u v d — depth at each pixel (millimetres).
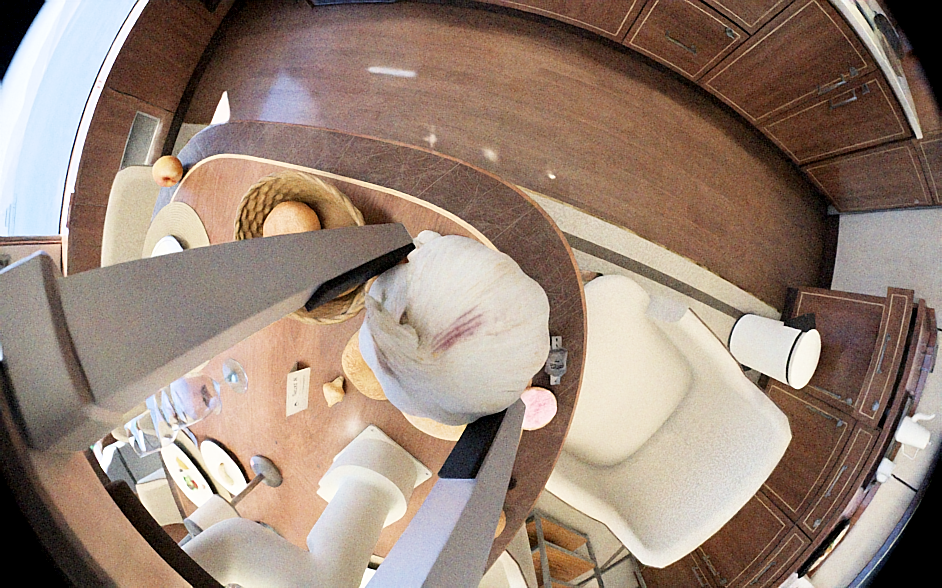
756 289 1013
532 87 1029
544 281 359
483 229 359
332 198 343
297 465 421
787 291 989
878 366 276
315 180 297
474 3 965
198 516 230
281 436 417
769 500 599
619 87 995
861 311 458
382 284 70
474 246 67
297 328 392
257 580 130
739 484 326
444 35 1029
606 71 991
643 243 1053
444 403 58
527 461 384
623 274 1071
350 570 187
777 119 687
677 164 1006
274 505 445
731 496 324
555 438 377
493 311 58
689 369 614
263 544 166
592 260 1077
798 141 686
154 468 1013
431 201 361
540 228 354
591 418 641
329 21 1053
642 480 550
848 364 477
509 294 61
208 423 439
